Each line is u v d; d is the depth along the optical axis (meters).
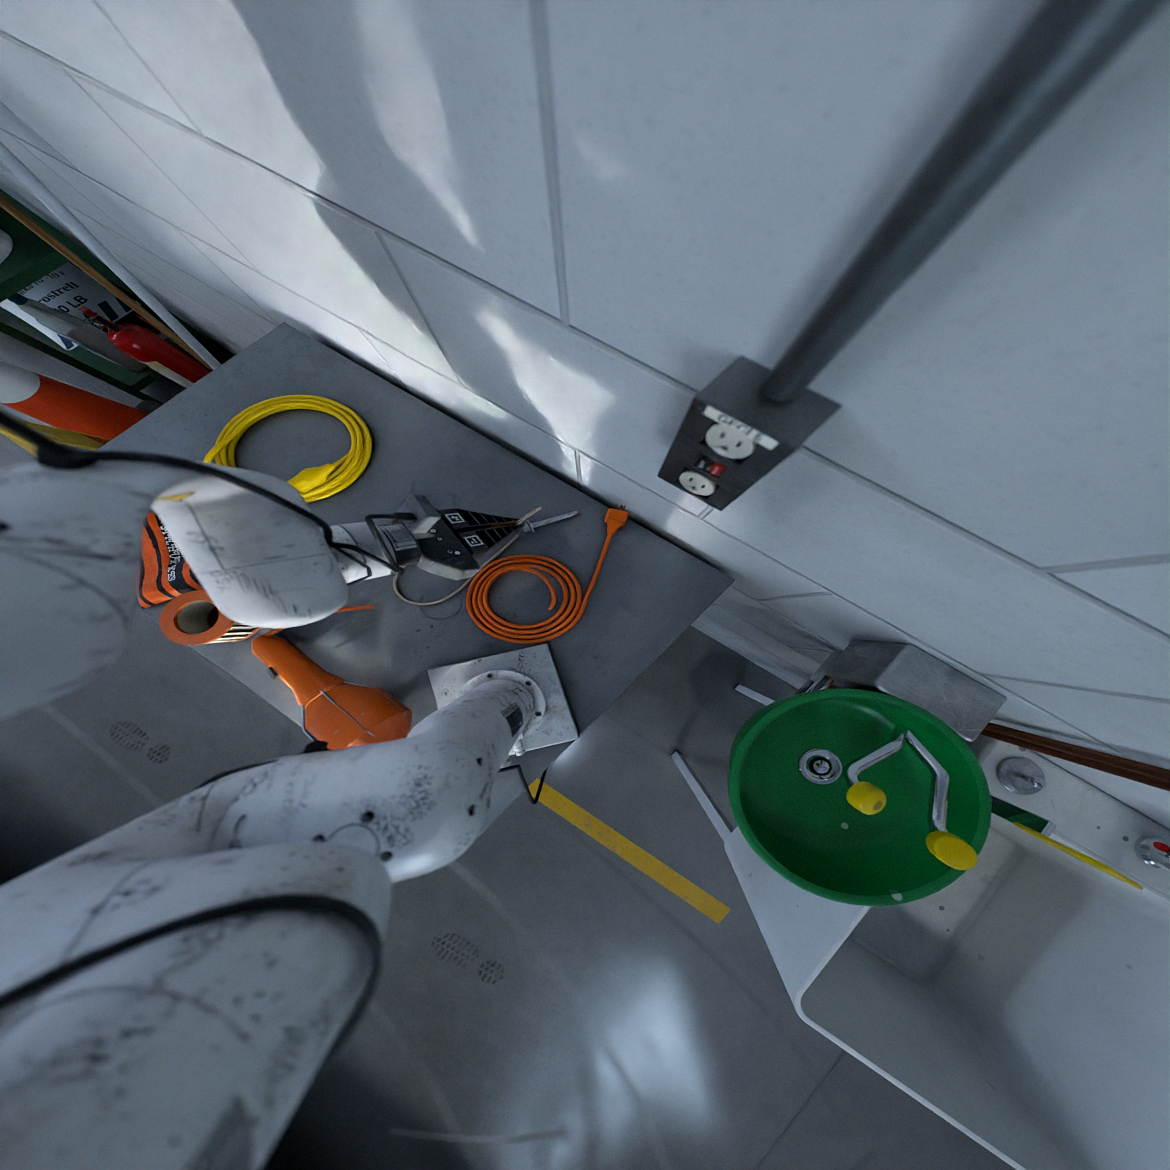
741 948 1.216
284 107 0.232
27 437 0.124
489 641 0.528
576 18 0.127
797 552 0.392
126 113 0.340
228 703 1.370
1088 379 0.138
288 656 0.485
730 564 0.543
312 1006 0.108
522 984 1.196
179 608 0.489
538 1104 1.134
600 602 0.539
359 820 0.191
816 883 0.392
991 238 0.120
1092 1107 0.530
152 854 0.166
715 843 1.278
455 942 1.219
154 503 0.201
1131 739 0.360
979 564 0.258
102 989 0.094
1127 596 0.215
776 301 0.174
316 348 0.627
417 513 0.334
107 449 0.589
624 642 0.528
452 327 0.365
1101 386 0.138
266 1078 0.092
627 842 1.278
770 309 0.179
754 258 0.163
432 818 0.196
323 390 0.610
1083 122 0.094
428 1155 1.109
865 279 0.131
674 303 0.205
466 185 0.210
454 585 0.544
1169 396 0.130
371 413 0.602
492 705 0.366
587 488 0.592
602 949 1.215
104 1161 0.070
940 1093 0.488
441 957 1.210
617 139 0.151
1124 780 0.461
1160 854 0.473
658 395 0.285
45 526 0.121
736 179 0.142
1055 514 0.194
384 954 1.212
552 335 0.290
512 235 0.224
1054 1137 0.528
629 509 0.571
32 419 1.607
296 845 0.151
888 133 0.112
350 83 0.193
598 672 0.519
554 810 1.298
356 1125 1.123
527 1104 1.134
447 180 0.214
